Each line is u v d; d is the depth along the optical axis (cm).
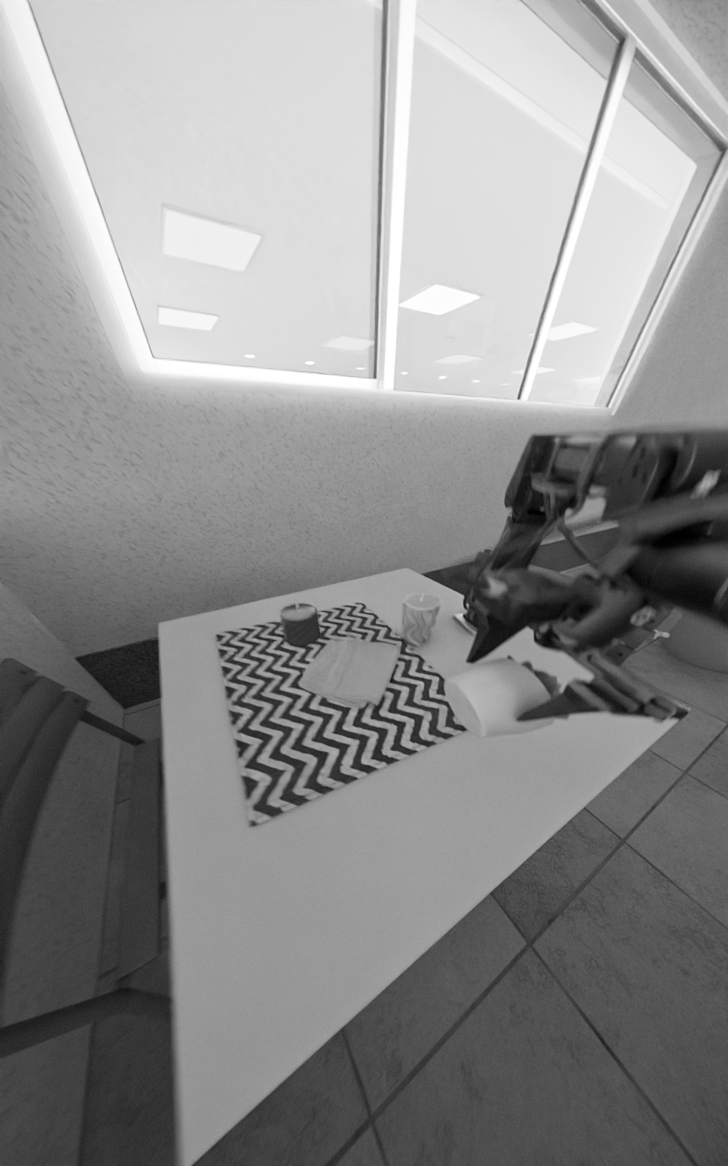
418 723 43.3
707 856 78.5
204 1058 20.1
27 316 58.8
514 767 37.8
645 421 180.0
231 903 26.8
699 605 14.5
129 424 74.7
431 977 61.0
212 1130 18.0
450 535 156.7
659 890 72.6
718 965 62.2
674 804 89.7
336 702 46.9
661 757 103.0
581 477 26.6
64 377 65.4
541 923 67.7
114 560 90.5
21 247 54.3
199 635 63.8
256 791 35.0
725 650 133.7
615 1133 47.2
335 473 107.4
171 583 102.7
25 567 81.4
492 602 19.6
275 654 57.5
